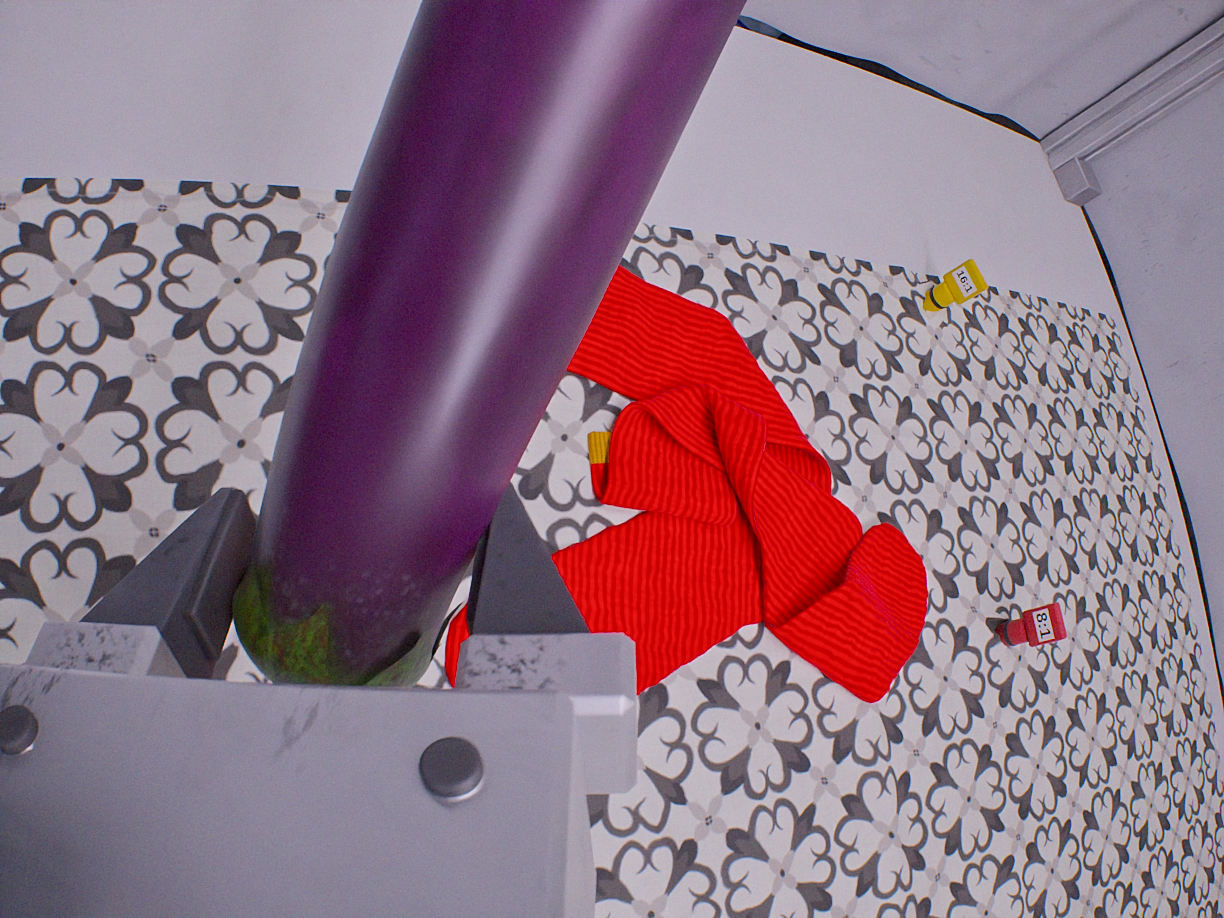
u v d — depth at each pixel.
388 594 0.122
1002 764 0.570
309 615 0.121
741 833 0.456
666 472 0.491
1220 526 0.794
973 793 0.549
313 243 0.446
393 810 0.080
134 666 0.109
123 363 0.380
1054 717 0.613
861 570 0.535
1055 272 0.820
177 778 0.083
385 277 0.112
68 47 0.407
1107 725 0.646
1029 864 0.556
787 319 0.595
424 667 0.134
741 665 0.491
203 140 0.433
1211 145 0.765
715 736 0.469
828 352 0.604
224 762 0.084
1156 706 0.693
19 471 0.342
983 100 0.841
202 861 0.076
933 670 0.562
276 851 0.077
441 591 0.129
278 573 0.122
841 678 0.509
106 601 0.121
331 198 0.459
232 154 0.439
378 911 0.073
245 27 0.465
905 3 0.690
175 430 0.384
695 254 0.572
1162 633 0.730
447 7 0.107
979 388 0.682
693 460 0.506
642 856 0.424
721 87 0.647
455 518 0.123
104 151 0.403
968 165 0.799
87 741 0.085
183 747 0.085
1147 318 0.856
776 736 0.488
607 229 0.117
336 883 0.075
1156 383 0.850
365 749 0.085
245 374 0.408
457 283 0.111
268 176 0.445
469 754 0.083
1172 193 0.818
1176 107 0.782
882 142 0.732
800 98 0.694
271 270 0.430
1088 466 0.737
